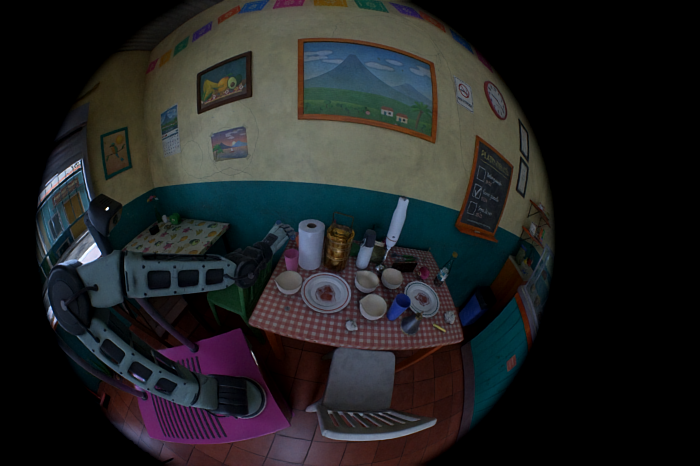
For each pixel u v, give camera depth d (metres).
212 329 1.147
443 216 0.777
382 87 0.508
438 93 0.383
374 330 0.534
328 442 0.423
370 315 0.535
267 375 0.692
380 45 0.325
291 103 0.692
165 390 0.156
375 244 0.795
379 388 0.507
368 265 0.848
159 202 1.410
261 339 1.100
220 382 0.283
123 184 0.892
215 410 0.207
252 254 0.412
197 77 0.606
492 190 0.491
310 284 0.739
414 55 0.280
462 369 0.537
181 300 0.947
